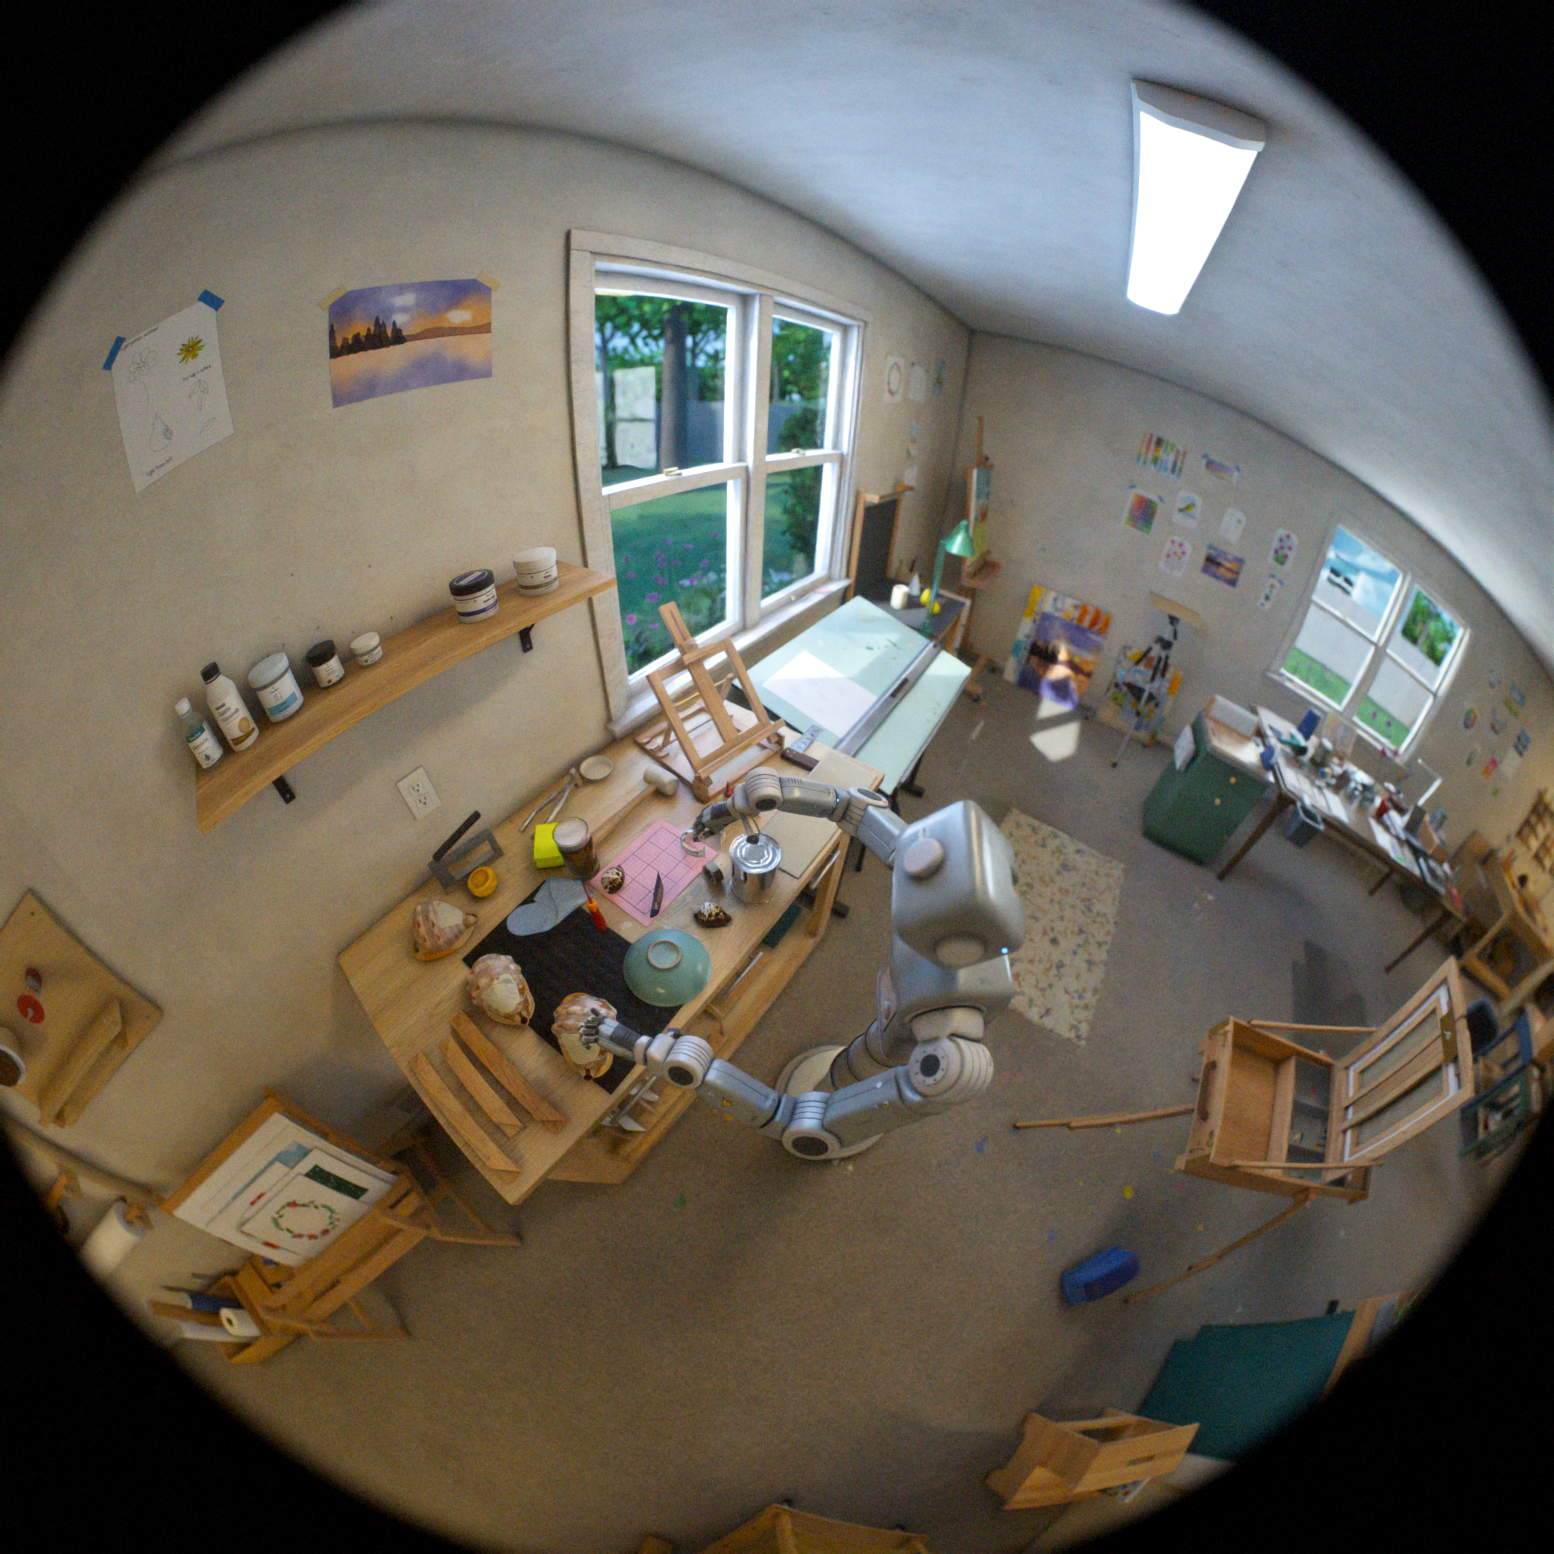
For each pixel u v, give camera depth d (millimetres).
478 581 712
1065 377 2163
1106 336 1473
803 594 1982
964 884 422
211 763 428
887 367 1724
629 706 1393
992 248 917
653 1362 635
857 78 246
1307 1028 594
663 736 1406
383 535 626
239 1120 494
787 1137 534
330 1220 529
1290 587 1875
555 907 954
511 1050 717
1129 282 748
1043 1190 1065
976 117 291
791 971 1670
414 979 784
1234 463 1772
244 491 378
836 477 1859
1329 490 1373
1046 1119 1273
